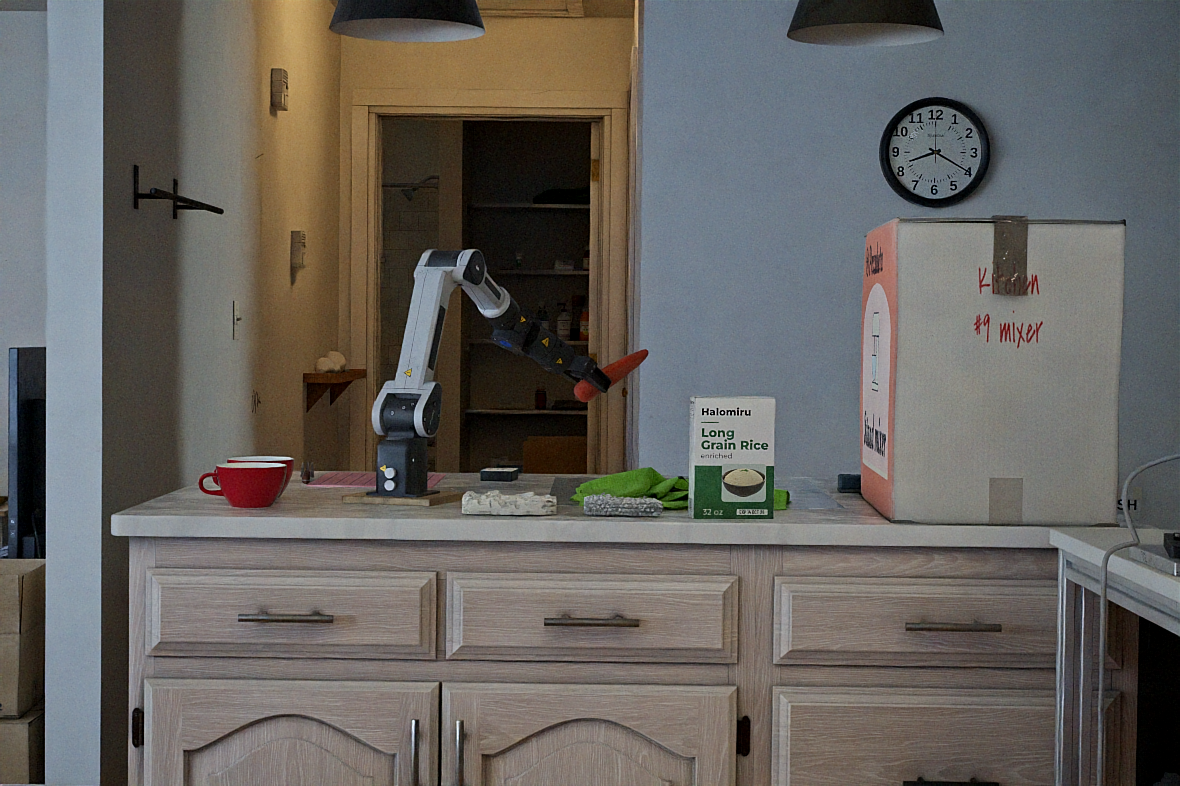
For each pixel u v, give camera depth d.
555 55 7.860
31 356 4.940
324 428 7.543
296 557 2.844
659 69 5.369
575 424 11.028
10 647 4.272
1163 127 5.359
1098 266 2.802
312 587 2.825
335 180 7.764
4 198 7.901
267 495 2.945
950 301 2.814
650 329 5.391
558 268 10.682
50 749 4.234
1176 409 5.383
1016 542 2.807
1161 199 5.365
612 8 7.631
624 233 7.861
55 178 4.196
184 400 5.034
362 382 7.890
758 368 5.391
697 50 5.366
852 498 3.253
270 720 2.840
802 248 5.380
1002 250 2.807
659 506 2.882
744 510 2.876
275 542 2.844
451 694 2.827
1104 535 2.638
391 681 2.836
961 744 2.821
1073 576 2.635
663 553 2.838
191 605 2.827
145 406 4.609
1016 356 2.811
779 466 5.399
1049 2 5.352
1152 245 5.370
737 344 5.390
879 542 2.809
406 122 10.986
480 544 2.841
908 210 5.374
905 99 5.364
